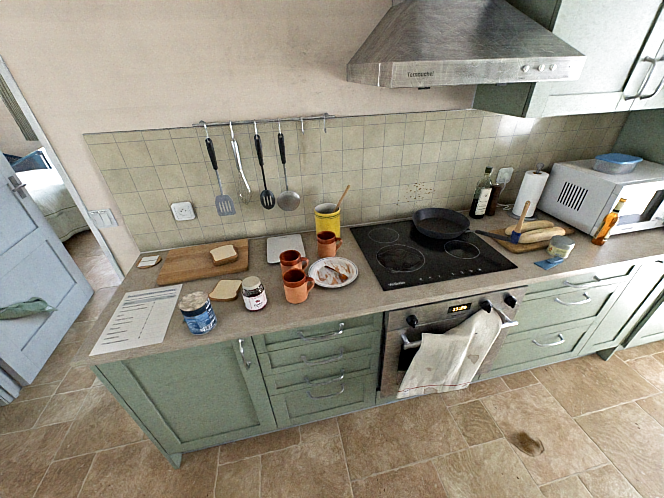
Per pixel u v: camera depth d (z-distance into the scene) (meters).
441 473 1.332
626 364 1.776
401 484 1.302
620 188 1.192
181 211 1.277
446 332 1.124
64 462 1.413
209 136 1.142
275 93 1.120
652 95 1.076
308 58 1.081
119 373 0.960
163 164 1.160
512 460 1.367
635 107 1.127
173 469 1.376
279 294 1.071
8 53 0.902
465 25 0.810
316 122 1.200
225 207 1.241
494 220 1.517
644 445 1.404
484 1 0.867
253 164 1.237
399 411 1.575
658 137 1.416
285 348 1.079
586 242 1.312
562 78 0.834
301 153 1.256
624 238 1.331
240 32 0.997
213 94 1.077
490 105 1.200
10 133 4.271
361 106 1.214
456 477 1.318
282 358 1.114
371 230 1.451
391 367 1.226
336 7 1.018
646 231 1.378
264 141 1.196
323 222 1.300
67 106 1.003
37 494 1.308
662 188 1.237
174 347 0.898
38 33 0.893
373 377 1.315
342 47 1.086
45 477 1.363
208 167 1.203
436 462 1.369
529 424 1.500
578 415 1.531
